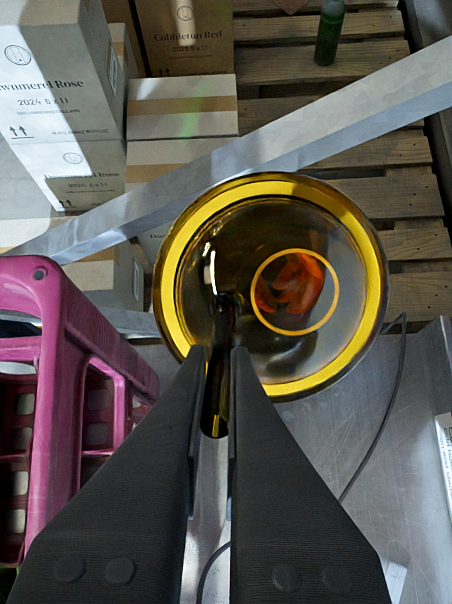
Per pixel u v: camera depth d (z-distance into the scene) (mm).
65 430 293
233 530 86
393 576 525
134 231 467
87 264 1045
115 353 396
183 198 414
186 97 1192
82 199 1401
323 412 600
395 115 325
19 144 1160
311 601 70
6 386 607
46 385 260
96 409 609
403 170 1504
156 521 82
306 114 358
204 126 1161
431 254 1381
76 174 1282
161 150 1140
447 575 537
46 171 1266
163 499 86
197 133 1154
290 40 1683
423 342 609
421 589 533
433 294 1340
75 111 1060
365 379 613
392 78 323
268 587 72
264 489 89
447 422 548
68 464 294
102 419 590
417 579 536
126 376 440
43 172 1270
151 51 1493
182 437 102
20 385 607
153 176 1116
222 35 1450
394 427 592
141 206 444
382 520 557
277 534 80
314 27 1684
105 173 1283
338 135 343
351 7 1729
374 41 1684
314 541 79
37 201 1643
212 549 552
